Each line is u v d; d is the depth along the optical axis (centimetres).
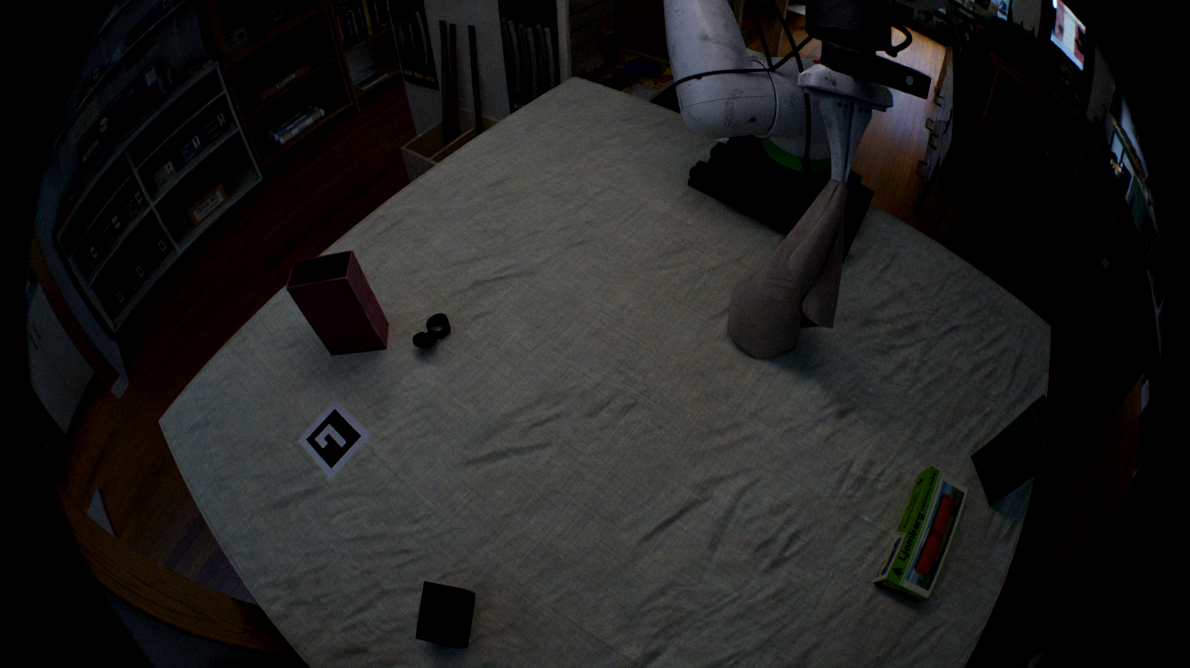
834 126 47.5
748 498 61.3
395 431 67.2
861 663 45.4
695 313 78.9
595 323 78.0
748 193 88.9
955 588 49.2
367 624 50.4
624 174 98.9
